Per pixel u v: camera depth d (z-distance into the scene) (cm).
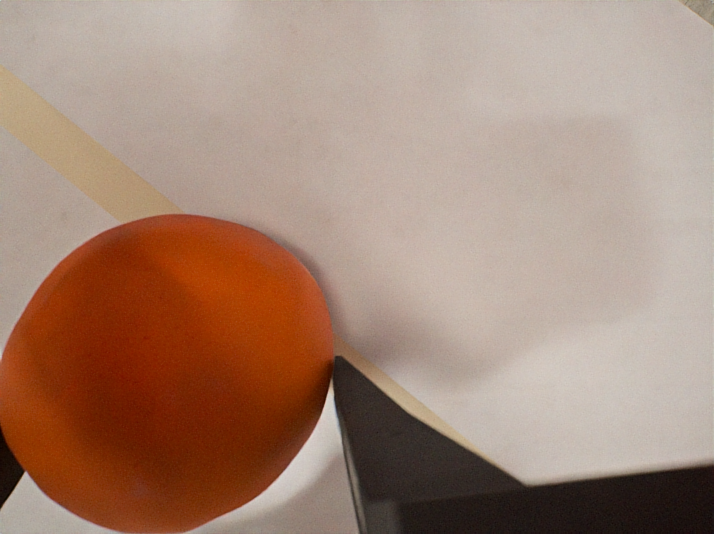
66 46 15.5
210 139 15.3
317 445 14.6
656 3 15.6
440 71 15.4
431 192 15.2
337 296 14.9
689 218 15.1
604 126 15.3
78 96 15.4
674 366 14.8
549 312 14.9
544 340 14.9
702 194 15.2
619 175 15.2
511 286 15.0
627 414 14.7
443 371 14.8
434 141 15.3
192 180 15.2
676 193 15.2
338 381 8.0
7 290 15.0
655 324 14.9
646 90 15.4
